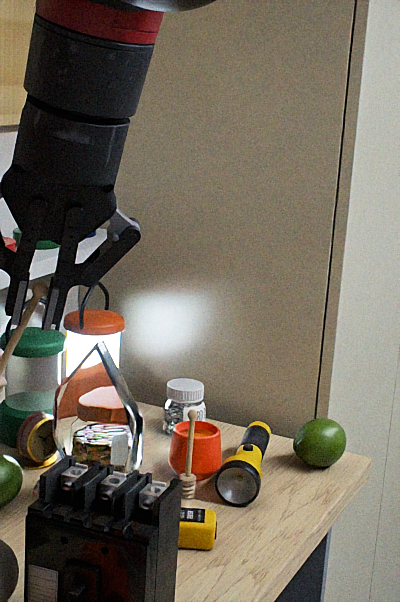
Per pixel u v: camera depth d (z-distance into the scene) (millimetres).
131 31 612
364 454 1580
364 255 1376
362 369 1474
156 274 1417
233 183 1333
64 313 1462
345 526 1543
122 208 1421
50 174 646
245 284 1356
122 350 1471
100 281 1464
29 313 730
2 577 842
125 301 1451
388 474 1783
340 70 1234
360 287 1385
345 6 1215
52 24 611
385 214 1446
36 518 810
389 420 1712
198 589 943
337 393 1366
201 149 1344
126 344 1465
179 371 1433
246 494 1122
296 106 1270
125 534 787
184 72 1333
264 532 1064
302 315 1326
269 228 1322
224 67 1305
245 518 1093
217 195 1347
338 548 1525
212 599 927
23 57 1238
